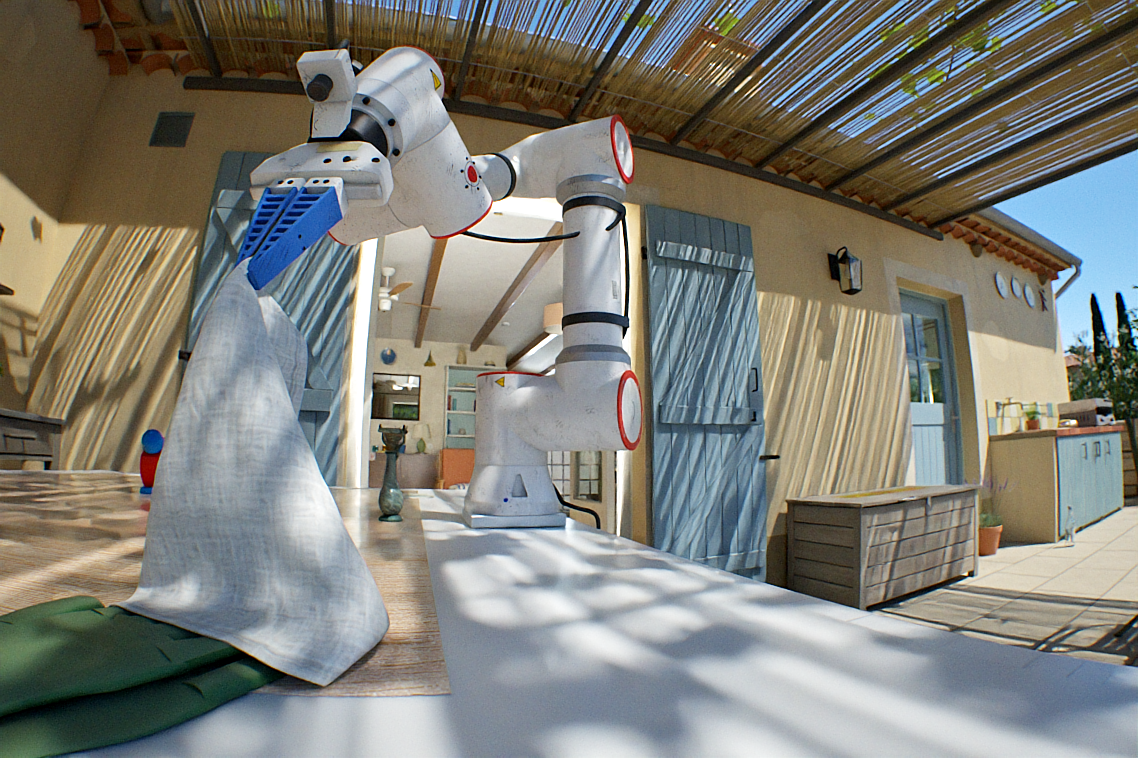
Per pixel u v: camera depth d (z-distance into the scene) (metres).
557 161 0.811
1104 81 1.743
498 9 1.911
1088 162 2.439
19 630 0.124
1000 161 2.715
